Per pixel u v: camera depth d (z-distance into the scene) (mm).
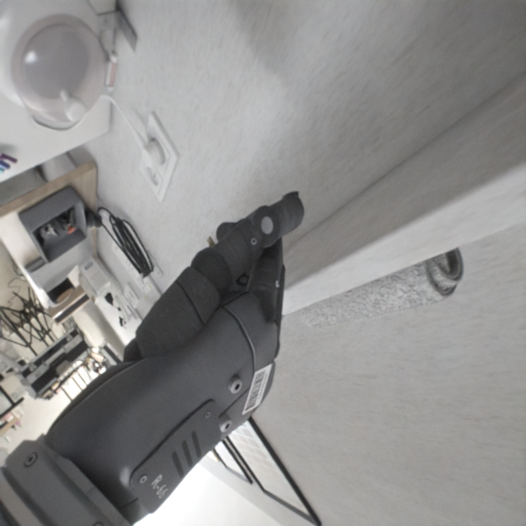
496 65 214
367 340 448
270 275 140
